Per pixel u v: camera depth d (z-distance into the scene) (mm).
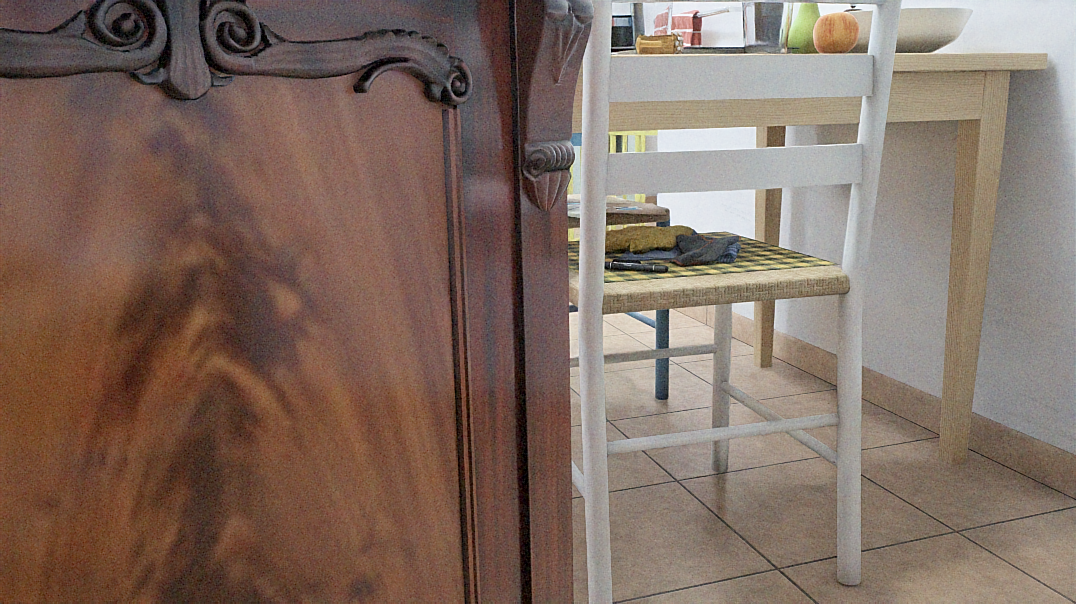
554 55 651
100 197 438
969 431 1633
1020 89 1527
